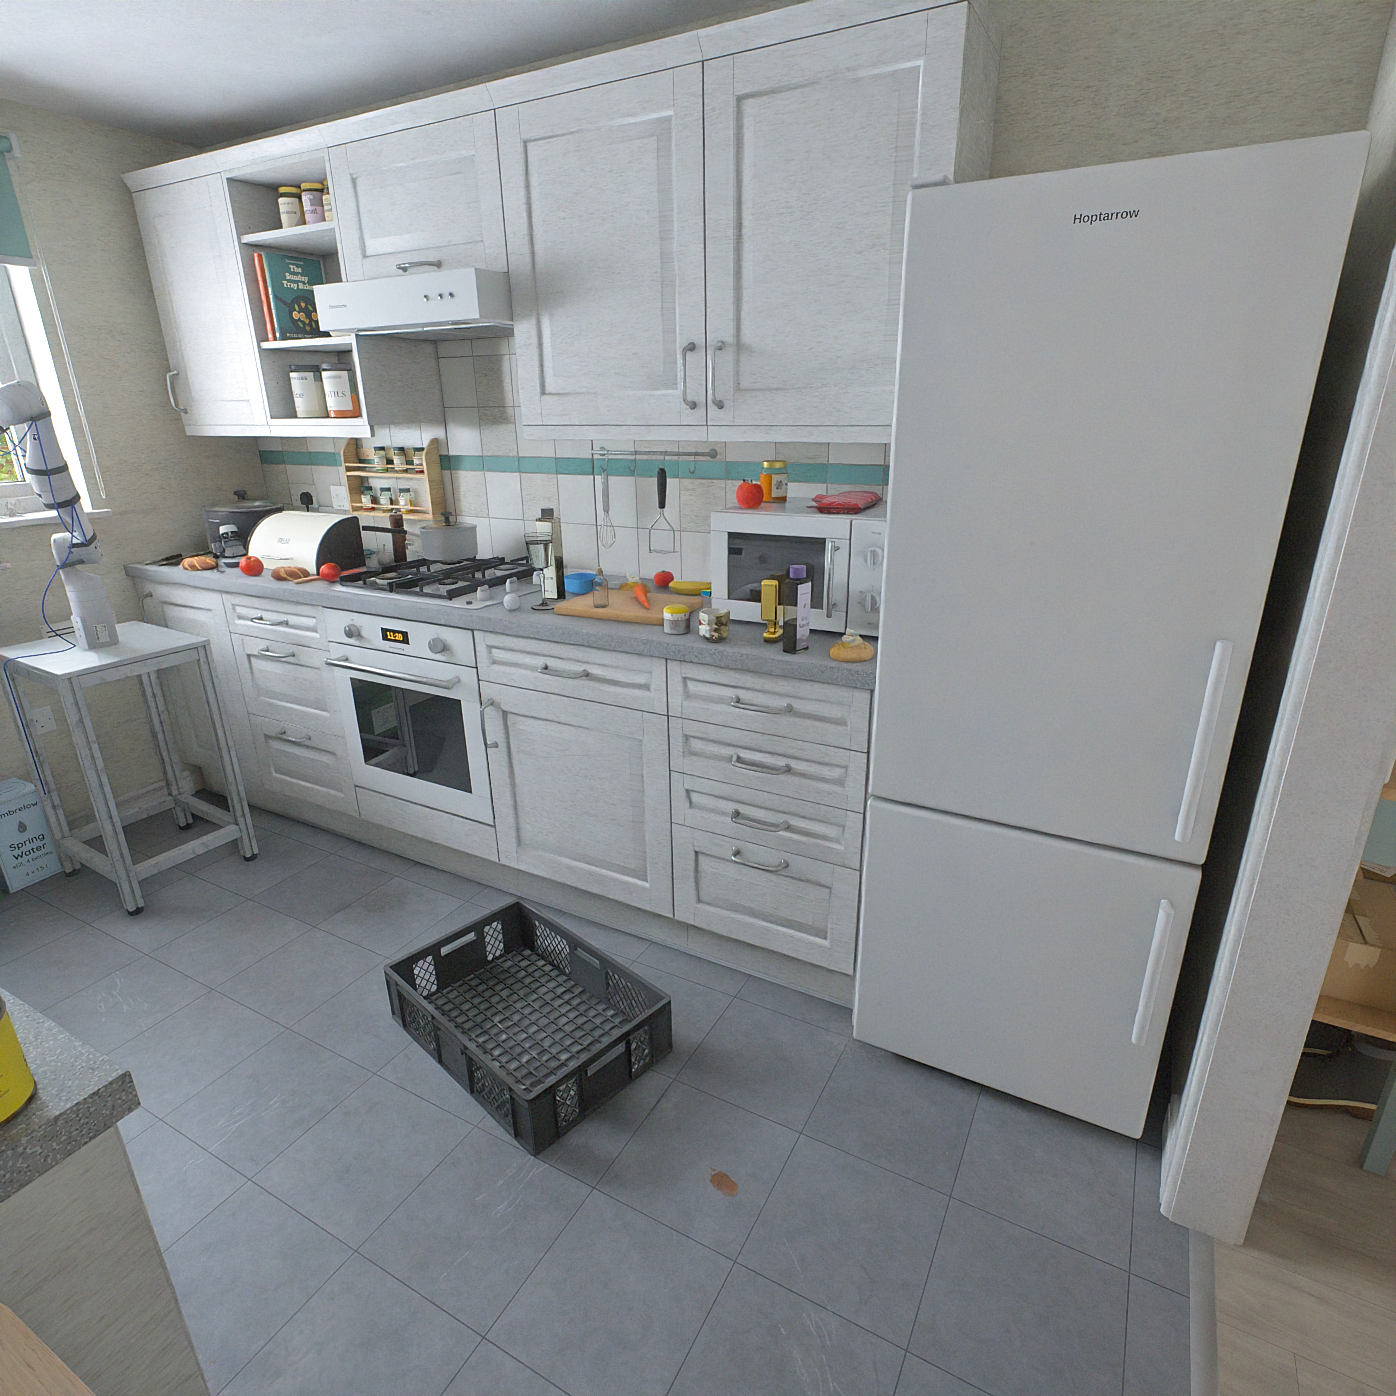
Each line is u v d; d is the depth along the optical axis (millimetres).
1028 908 1571
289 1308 1376
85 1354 685
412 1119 1737
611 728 2042
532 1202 1552
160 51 2107
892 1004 1796
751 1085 1810
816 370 1787
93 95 2396
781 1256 1448
